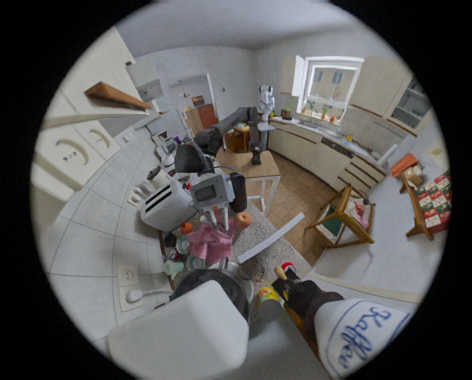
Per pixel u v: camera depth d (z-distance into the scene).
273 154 2.310
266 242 0.200
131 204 0.322
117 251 0.160
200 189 0.245
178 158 0.192
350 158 0.897
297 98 1.327
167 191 0.366
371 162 0.648
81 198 0.099
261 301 0.186
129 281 0.136
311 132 1.226
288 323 0.124
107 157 0.071
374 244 0.340
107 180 0.219
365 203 0.549
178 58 0.676
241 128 1.737
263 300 0.185
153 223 0.325
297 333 0.085
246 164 0.708
